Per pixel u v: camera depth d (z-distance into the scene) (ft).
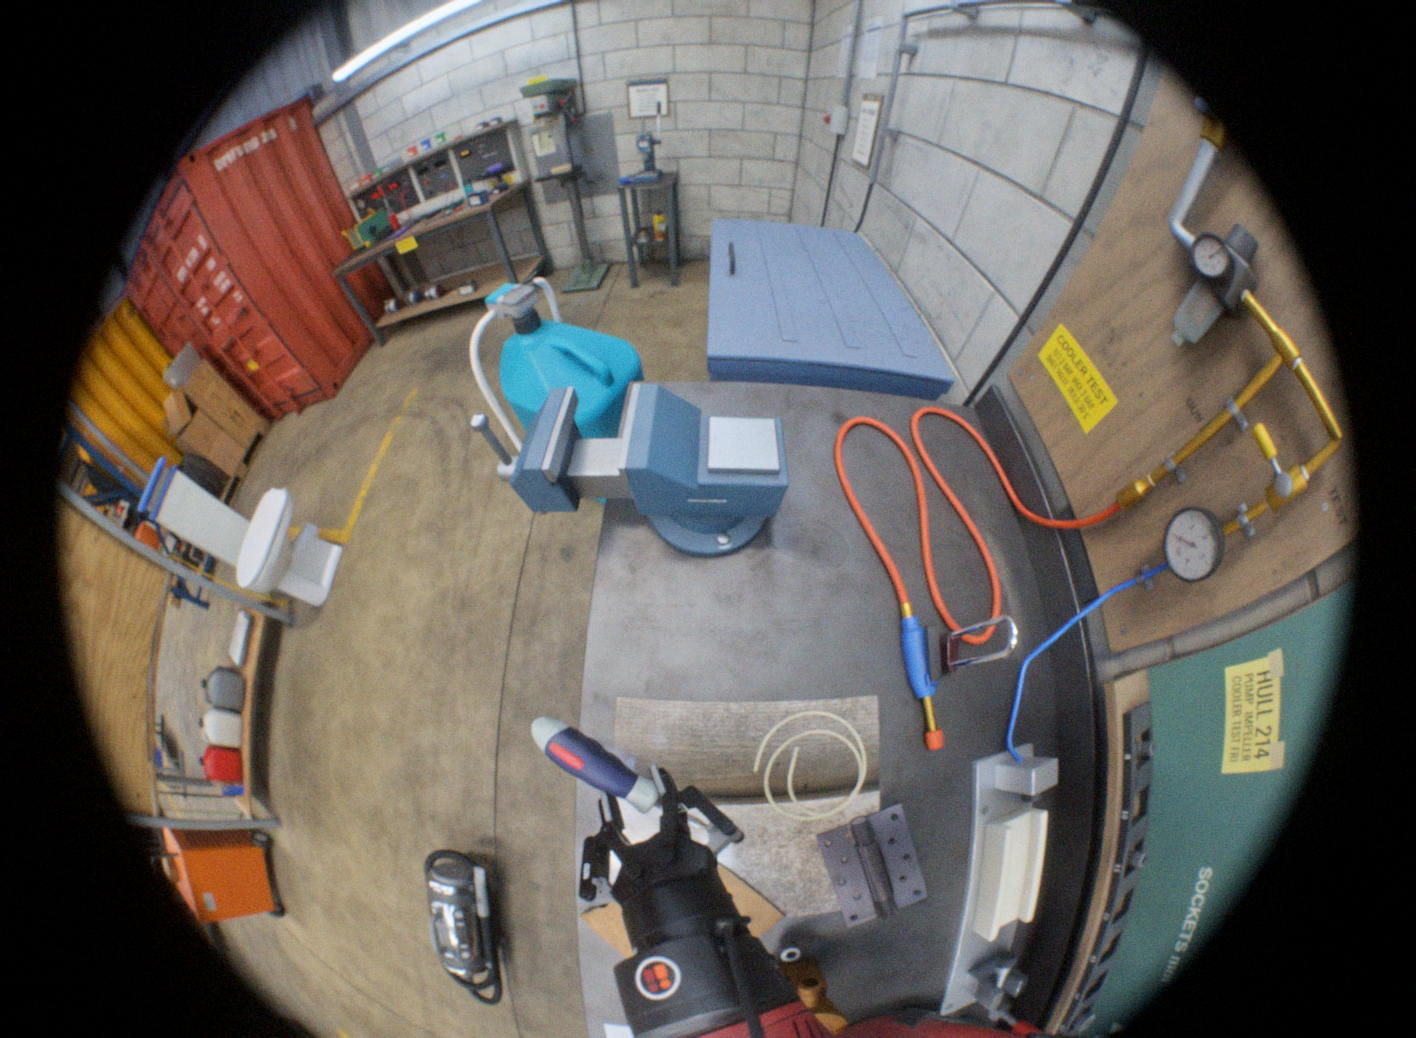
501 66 2.956
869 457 1.754
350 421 6.078
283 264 3.543
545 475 1.133
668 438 1.198
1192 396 0.514
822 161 4.293
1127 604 0.886
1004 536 1.557
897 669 1.299
